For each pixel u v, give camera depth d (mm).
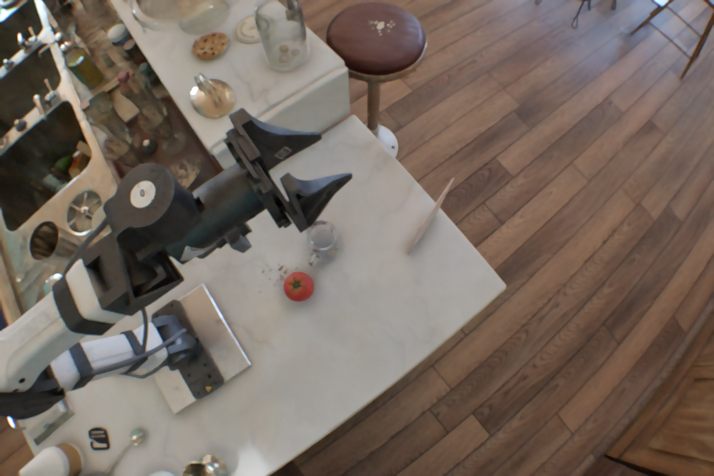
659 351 1580
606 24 2177
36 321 334
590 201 1807
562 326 1638
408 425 1540
